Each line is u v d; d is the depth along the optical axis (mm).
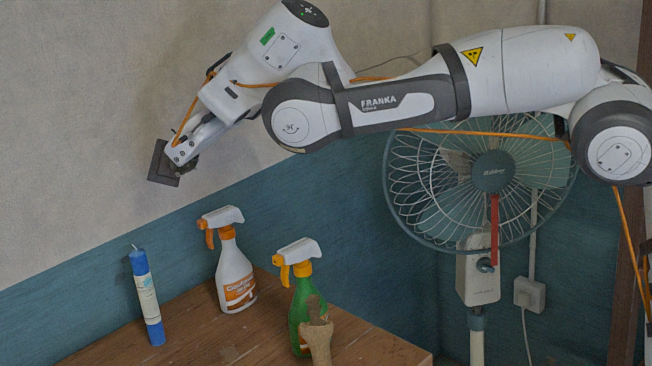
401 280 2094
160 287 1444
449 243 2148
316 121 858
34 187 1196
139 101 1303
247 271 1384
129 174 1325
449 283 2213
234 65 956
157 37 1298
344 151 1763
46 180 1209
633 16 1498
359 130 863
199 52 1373
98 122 1253
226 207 1335
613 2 1518
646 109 782
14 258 1201
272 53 920
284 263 1159
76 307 1312
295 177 1656
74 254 1282
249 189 1558
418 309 2204
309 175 1690
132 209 1349
